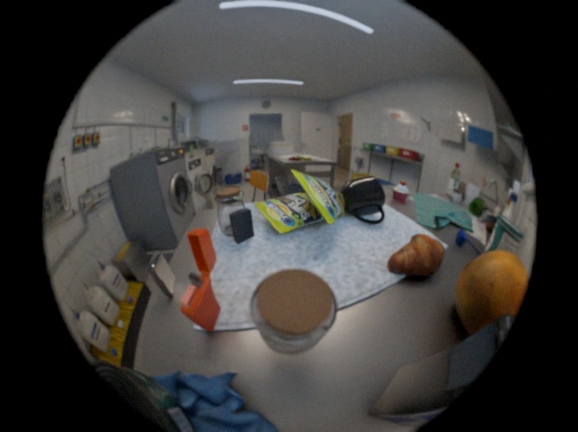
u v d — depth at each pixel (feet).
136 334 1.639
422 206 1.449
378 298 0.523
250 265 0.711
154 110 4.560
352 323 0.442
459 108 2.274
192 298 0.337
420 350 0.257
